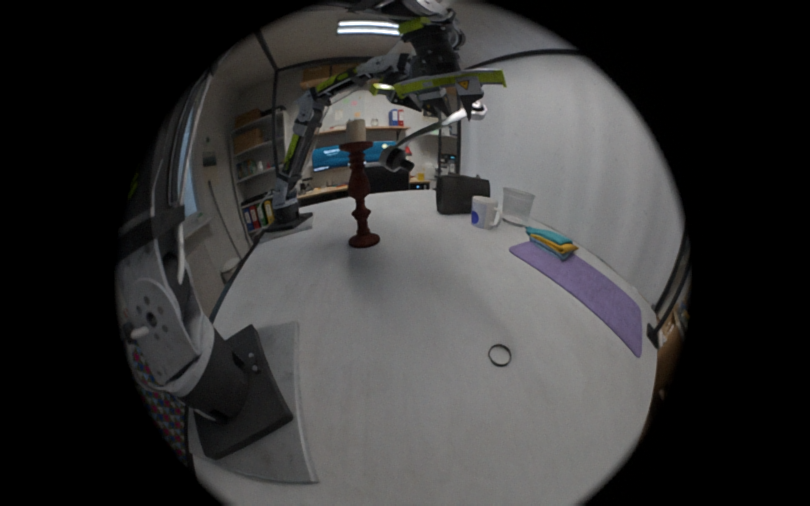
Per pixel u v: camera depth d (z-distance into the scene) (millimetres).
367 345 203
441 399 149
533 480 55
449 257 364
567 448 67
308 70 898
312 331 217
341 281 304
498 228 516
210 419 59
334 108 1551
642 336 118
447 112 220
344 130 1700
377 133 1982
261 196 1657
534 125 443
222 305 243
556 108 294
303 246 429
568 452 62
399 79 231
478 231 486
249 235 1849
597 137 211
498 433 111
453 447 108
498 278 304
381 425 129
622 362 111
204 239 940
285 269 342
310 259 371
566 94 203
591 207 375
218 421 66
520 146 575
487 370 170
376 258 364
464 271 323
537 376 151
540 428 101
